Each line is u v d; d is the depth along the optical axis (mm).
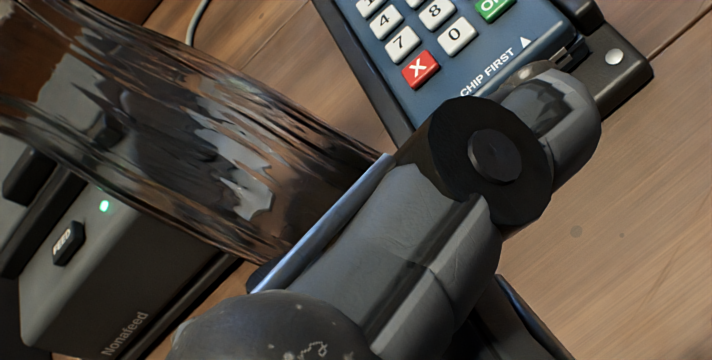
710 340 218
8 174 342
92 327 354
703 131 244
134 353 389
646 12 276
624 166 259
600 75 263
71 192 341
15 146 368
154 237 325
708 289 224
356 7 325
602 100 260
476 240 54
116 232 312
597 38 269
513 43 258
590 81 264
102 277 328
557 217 269
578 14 260
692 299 227
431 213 54
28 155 331
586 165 269
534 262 268
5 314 464
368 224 53
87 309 341
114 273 330
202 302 383
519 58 255
